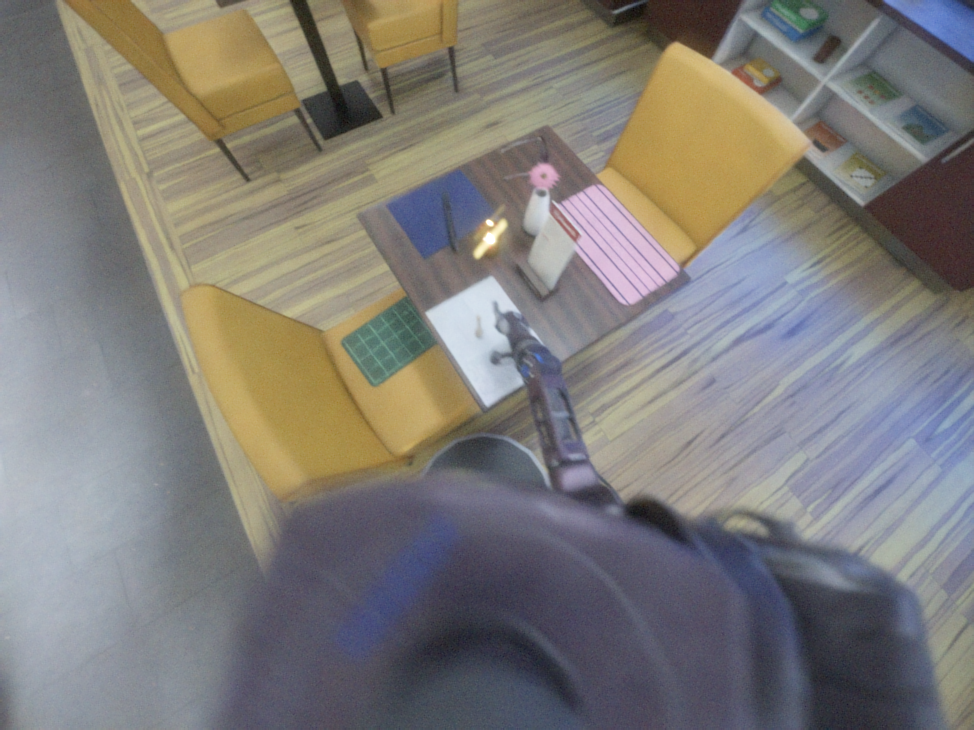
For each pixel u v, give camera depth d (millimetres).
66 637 1231
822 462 1506
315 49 1749
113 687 1191
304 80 2164
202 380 1545
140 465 1425
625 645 106
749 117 992
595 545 114
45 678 1191
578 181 1008
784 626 129
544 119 2110
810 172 1999
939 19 1373
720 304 1740
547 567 112
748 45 2142
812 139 1955
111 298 1659
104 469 1416
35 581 1283
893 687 123
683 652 106
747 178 1062
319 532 113
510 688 77
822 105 1976
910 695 124
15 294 1652
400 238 929
